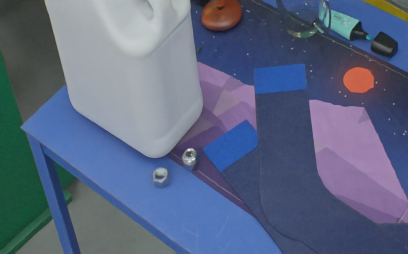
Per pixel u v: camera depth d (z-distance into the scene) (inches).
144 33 38.20
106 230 82.89
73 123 45.42
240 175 41.47
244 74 46.22
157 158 43.08
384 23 47.58
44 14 105.98
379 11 48.29
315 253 38.00
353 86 44.65
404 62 45.40
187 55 40.83
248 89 45.44
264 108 44.18
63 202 50.66
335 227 38.61
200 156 42.78
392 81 44.55
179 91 41.38
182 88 41.50
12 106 75.62
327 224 38.78
